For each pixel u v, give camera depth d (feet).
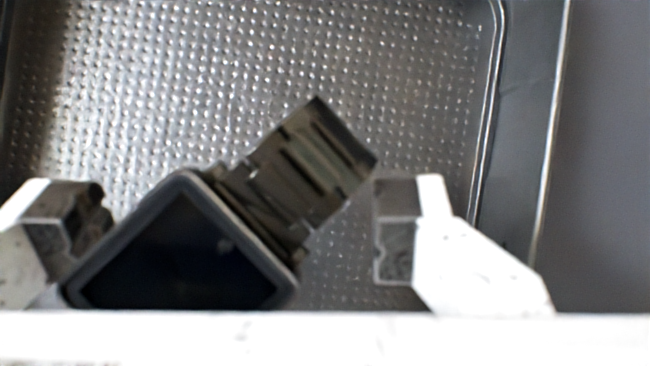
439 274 0.308
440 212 0.317
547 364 0.190
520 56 0.755
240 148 0.813
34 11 0.786
